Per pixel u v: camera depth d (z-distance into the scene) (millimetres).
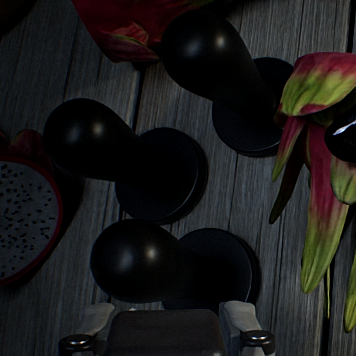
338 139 228
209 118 366
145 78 386
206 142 363
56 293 376
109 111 294
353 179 240
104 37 332
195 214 356
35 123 409
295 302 327
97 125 284
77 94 402
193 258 298
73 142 281
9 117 418
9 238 355
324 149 258
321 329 322
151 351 113
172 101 376
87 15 321
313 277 268
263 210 343
